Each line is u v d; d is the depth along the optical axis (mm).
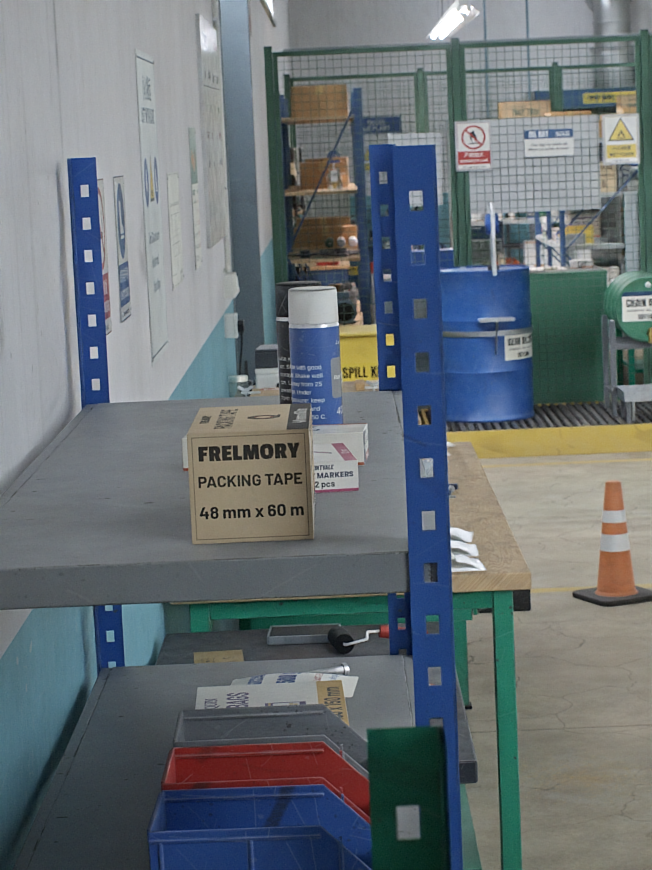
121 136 4551
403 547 2156
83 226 3799
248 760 2598
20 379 2981
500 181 13867
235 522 2221
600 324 14026
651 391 12773
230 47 11999
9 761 2746
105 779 2933
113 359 4199
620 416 13226
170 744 3092
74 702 3400
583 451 12765
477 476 6412
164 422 3232
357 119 14552
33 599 2142
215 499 2218
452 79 13763
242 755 2593
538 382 14073
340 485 2517
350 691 3272
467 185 13853
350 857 2278
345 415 3220
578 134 13846
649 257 13897
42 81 3343
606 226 16659
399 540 2195
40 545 2257
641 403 13790
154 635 4805
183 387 5995
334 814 2424
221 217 8079
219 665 3551
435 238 2095
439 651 2145
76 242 3491
